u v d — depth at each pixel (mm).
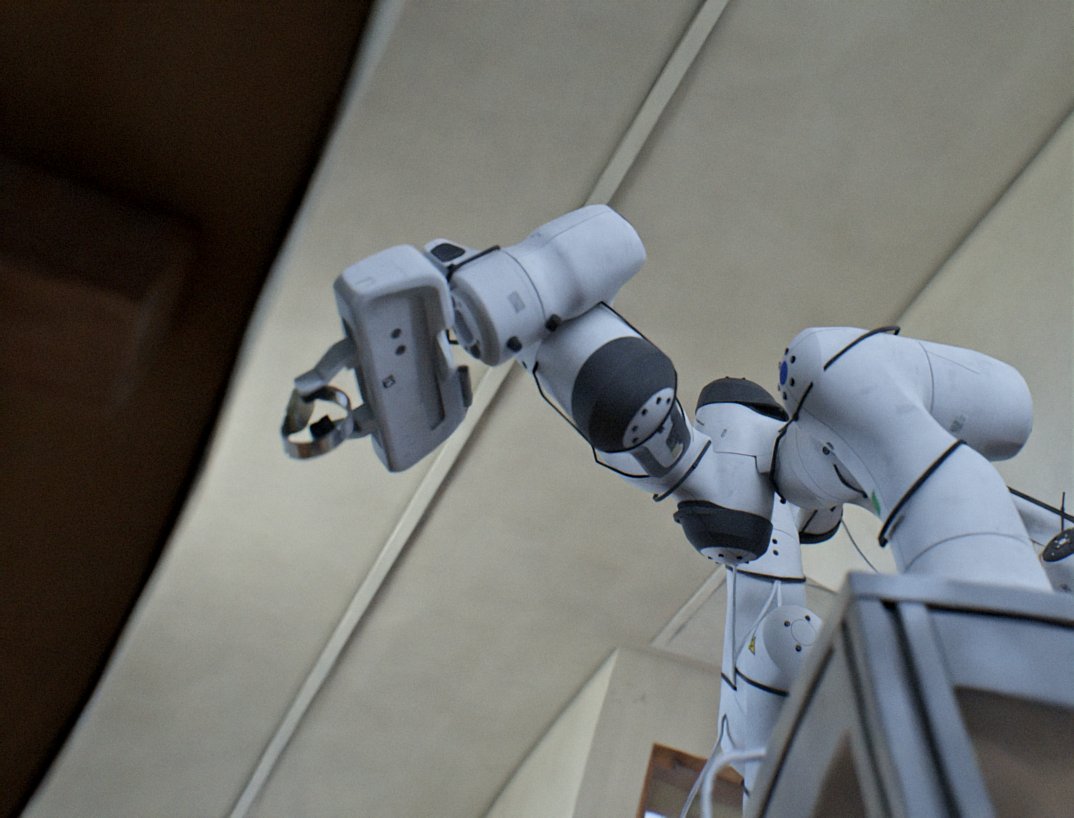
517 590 3303
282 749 3766
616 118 2363
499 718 3710
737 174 2448
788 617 1044
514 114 2357
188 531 3145
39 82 279
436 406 719
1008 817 518
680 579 3274
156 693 3559
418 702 3651
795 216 2514
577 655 3502
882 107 2349
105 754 3681
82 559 386
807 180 2457
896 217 2515
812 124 2373
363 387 693
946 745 382
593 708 3448
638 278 2617
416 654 3497
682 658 3514
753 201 2490
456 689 3611
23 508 370
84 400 282
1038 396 2044
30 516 373
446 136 2388
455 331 752
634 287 2632
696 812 3552
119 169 294
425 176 2447
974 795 371
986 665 417
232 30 271
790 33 2248
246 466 2988
